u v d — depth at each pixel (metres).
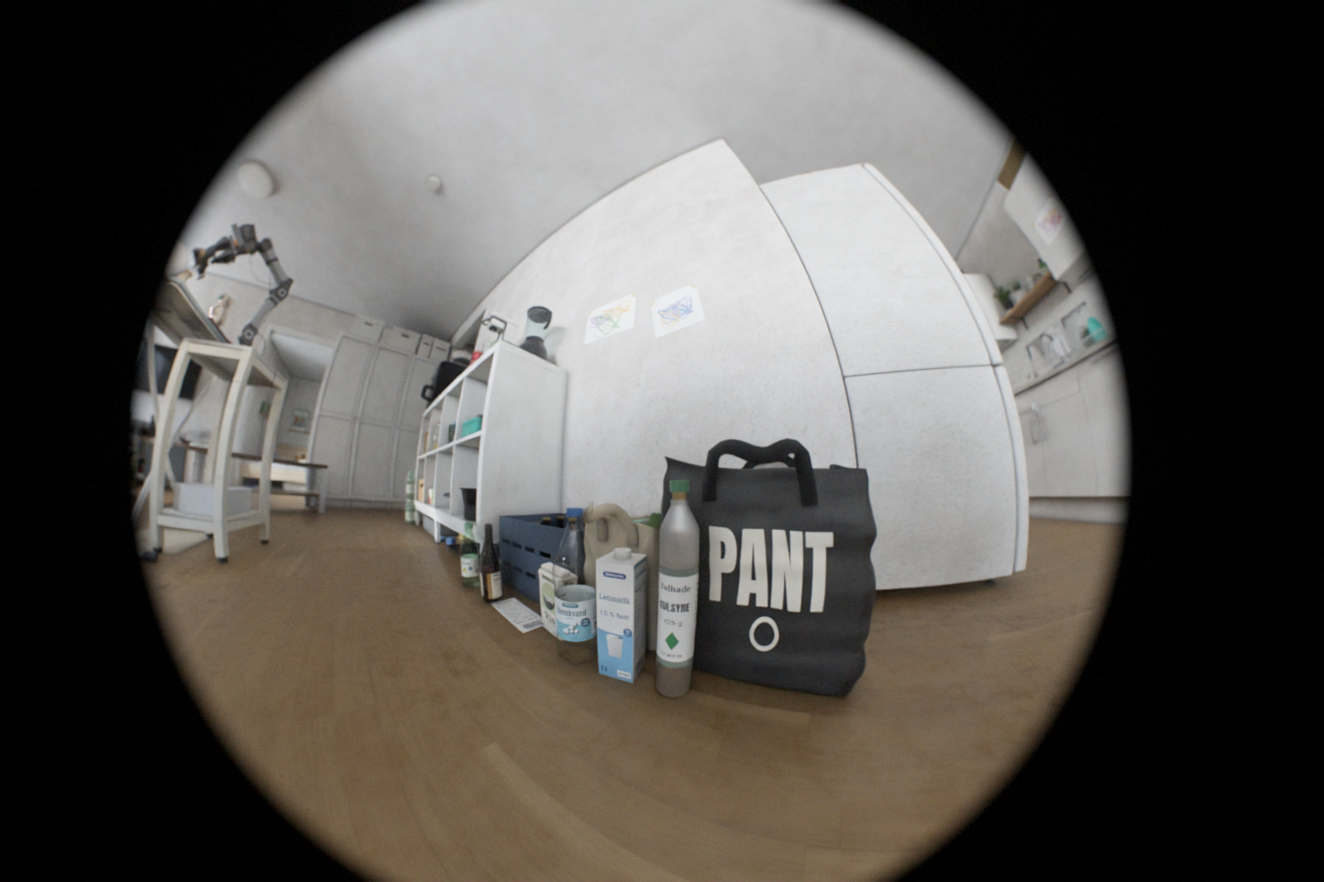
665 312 0.898
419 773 0.091
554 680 0.324
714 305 0.784
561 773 0.148
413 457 2.418
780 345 0.648
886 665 0.223
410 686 0.217
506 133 0.716
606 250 1.181
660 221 0.982
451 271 1.841
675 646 0.303
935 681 0.133
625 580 0.363
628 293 1.027
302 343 1.909
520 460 0.923
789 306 0.633
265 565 0.281
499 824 0.068
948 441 0.373
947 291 0.335
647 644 0.430
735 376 0.724
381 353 2.024
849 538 0.255
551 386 1.080
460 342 2.786
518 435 0.922
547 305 1.424
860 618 0.220
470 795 0.090
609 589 0.370
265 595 0.190
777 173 0.960
